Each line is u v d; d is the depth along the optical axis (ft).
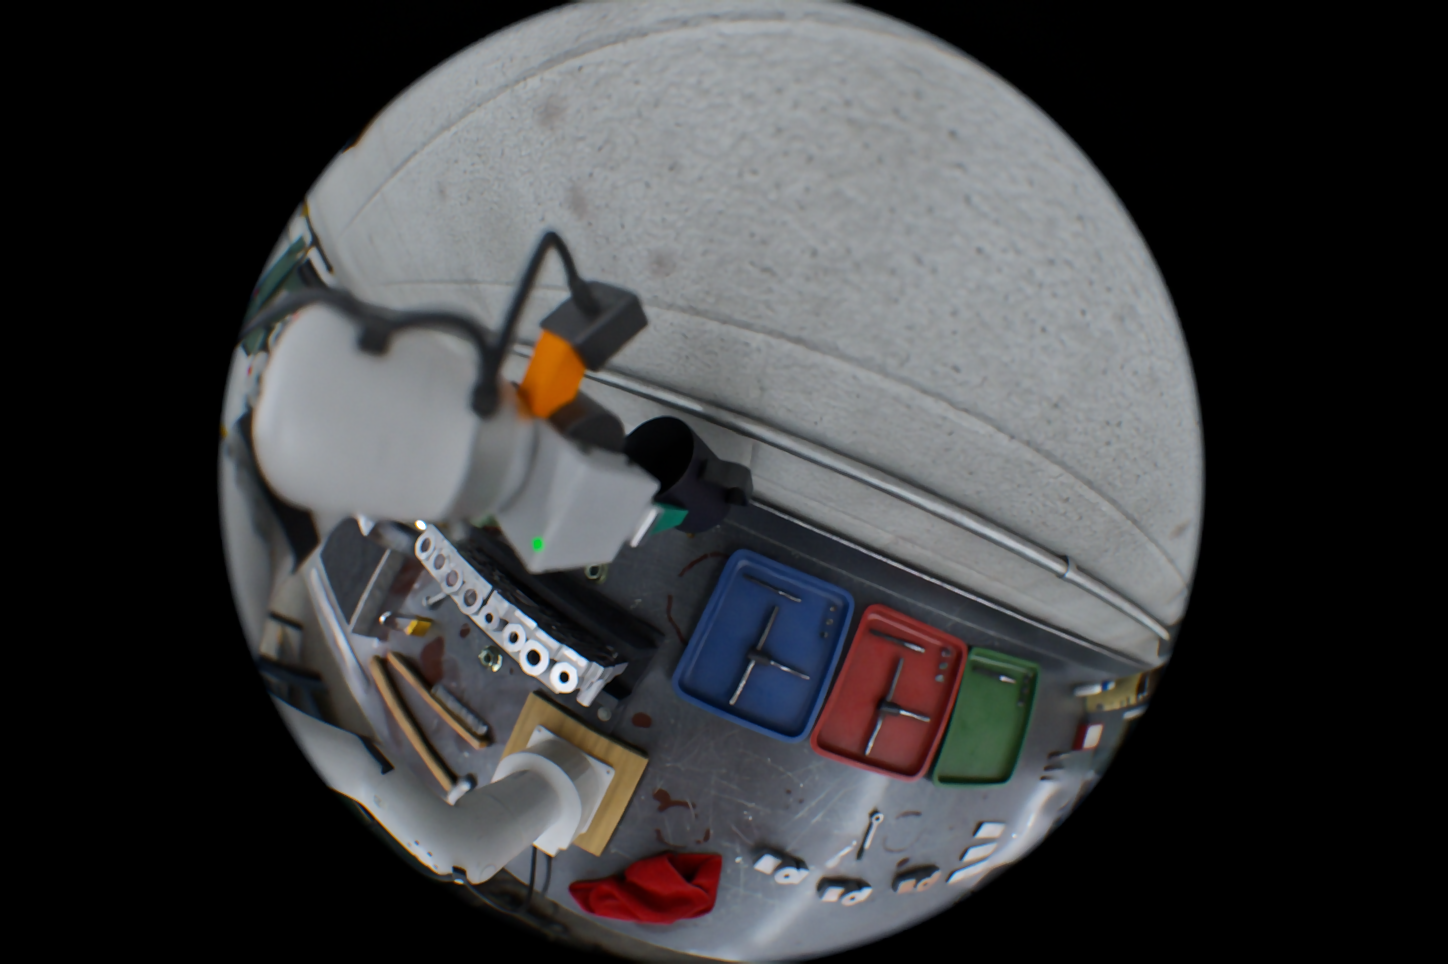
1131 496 0.378
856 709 1.154
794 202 0.430
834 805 0.927
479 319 1.264
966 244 0.338
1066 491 0.533
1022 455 0.563
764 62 0.224
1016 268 0.311
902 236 0.390
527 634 0.796
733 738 1.135
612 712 1.156
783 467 1.127
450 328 0.230
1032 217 0.230
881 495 0.975
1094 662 0.892
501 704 1.169
